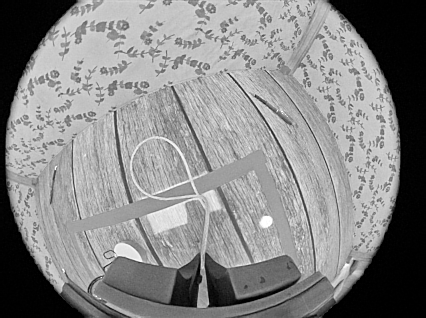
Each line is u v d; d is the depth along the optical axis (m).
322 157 0.233
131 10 0.066
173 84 0.268
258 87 0.281
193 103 0.253
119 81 0.185
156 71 0.211
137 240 0.171
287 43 0.204
